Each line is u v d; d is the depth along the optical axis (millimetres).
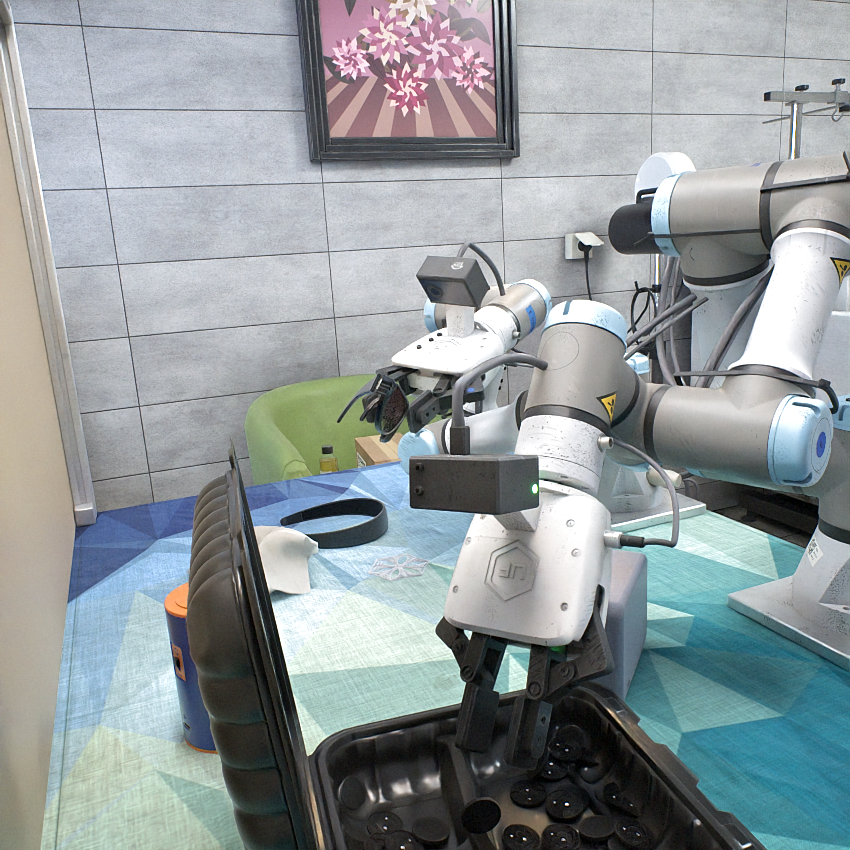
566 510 484
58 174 1957
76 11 1902
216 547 339
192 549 380
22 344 834
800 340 538
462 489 430
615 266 2659
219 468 2266
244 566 292
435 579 880
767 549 905
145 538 1071
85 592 904
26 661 560
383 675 687
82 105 1947
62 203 1973
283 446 1703
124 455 2155
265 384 2269
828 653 663
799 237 566
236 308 2194
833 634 681
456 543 983
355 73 2183
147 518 1156
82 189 1985
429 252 2385
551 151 2478
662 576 851
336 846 431
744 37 2676
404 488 1225
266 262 2201
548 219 2522
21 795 472
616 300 2688
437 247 2392
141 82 1988
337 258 2278
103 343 2077
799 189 580
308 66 2099
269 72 2103
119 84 1970
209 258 2139
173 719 640
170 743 608
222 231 2138
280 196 2179
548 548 478
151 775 571
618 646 597
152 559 993
